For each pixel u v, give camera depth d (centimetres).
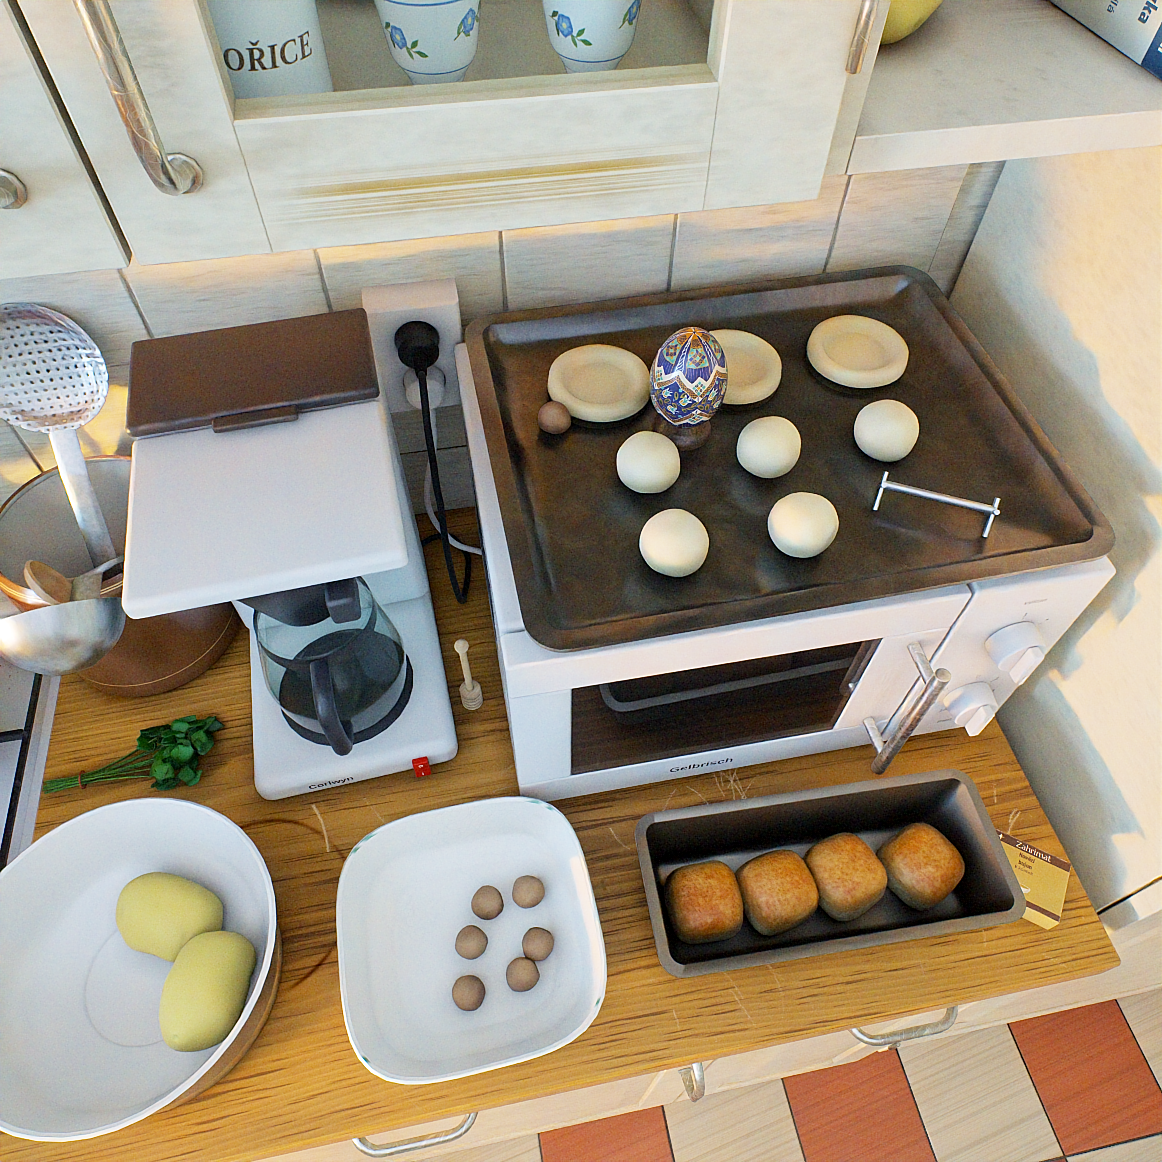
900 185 76.9
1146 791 71.1
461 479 96.2
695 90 34.5
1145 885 73.3
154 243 35.3
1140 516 67.4
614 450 68.7
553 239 74.6
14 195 32.2
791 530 60.3
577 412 69.1
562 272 77.4
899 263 83.8
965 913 73.1
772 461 64.7
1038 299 75.2
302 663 68.5
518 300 78.9
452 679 86.5
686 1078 95.0
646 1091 115.4
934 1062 145.5
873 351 74.0
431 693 80.9
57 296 70.3
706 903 69.0
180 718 81.6
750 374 72.2
